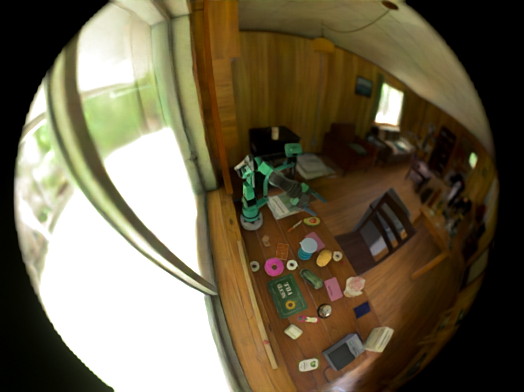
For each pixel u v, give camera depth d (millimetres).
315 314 555
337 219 1849
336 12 435
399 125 2960
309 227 949
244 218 913
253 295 575
